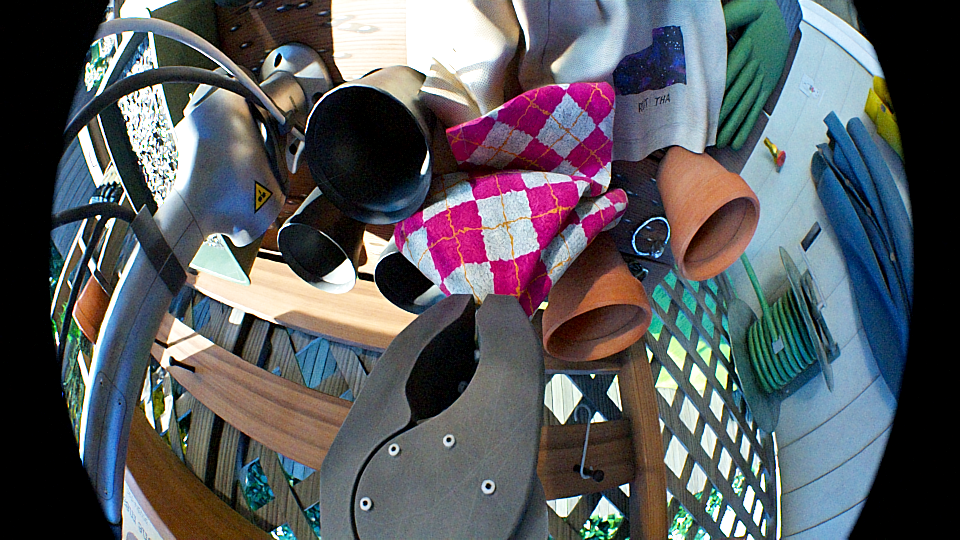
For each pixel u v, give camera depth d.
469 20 0.121
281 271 0.343
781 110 0.357
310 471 1.888
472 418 0.070
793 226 0.376
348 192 0.189
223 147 0.099
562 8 0.130
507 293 0.159
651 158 0.231
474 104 0.165
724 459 2.429
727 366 0.464
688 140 0.185
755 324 0.399
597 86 0.154
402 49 0.174
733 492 0.265
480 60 0.141
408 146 0.234
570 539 0.254
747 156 0.191
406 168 0.217
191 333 0.228
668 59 0.151
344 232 0.226
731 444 0.337
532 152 0.190
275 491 0.209
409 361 0.091
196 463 0.146
